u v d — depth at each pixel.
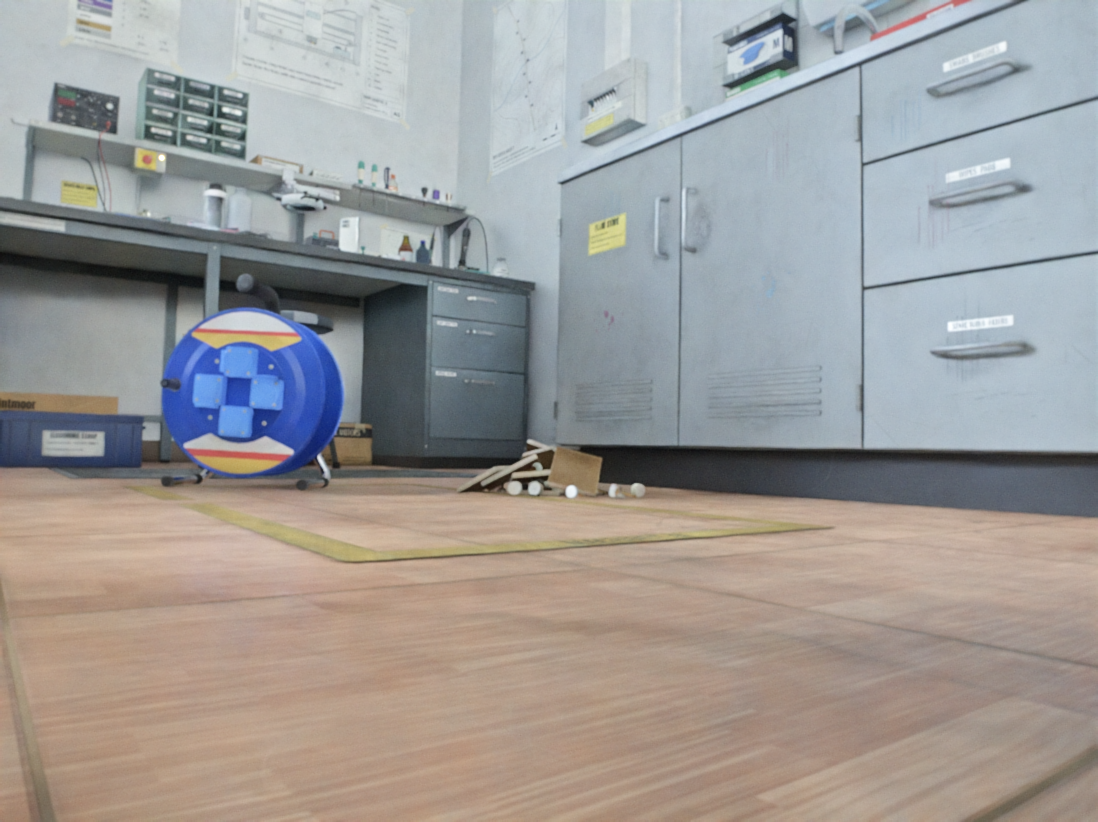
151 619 0.422
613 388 2.093
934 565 0.691
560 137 3.425
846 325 1.548
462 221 3.920
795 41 2.451
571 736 0.266
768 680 0.336
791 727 0.278
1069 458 1.281
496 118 3.849
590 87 3.140
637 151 2.049
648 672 0.346
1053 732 0.272
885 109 1.496
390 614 0.453
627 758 0.248
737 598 0.524
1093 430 1.193
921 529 1.024
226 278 3.326
